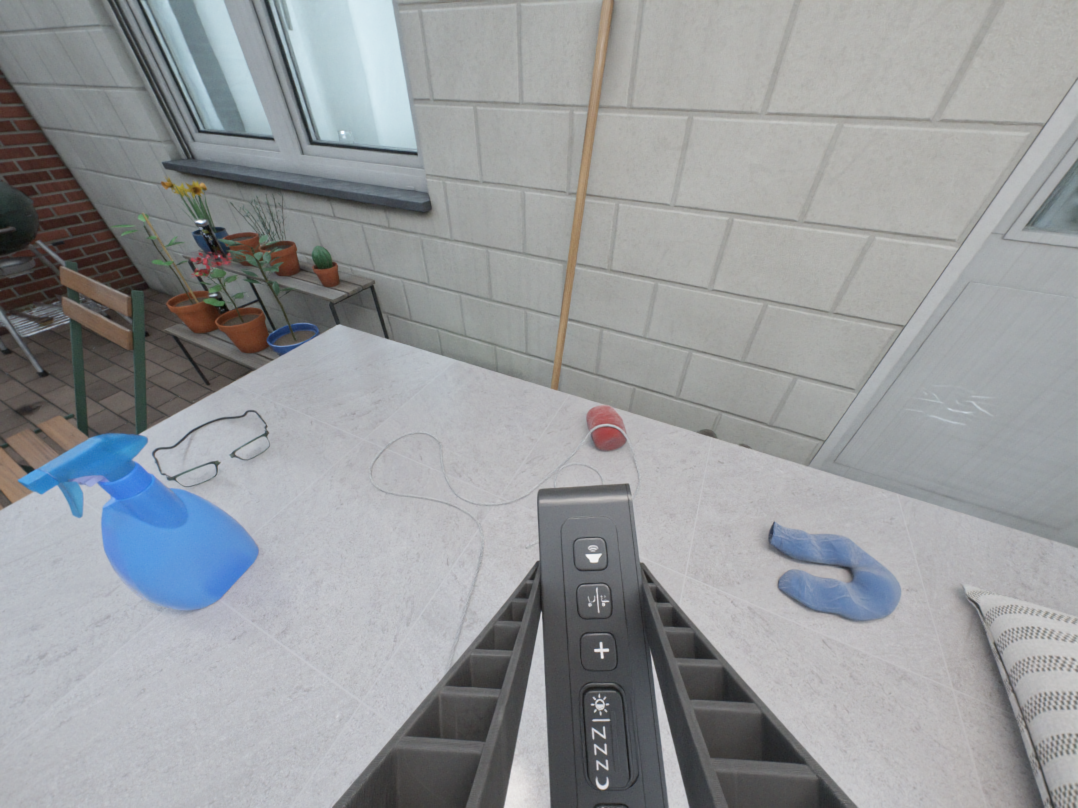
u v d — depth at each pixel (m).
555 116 1.008
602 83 0.922
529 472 0.659
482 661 0.115
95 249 2.602
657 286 1.144
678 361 1.255
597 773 0.139
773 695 0.423
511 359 1.598
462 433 0.729
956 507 1.361
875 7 0.681
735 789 0.077
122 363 2.147
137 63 1.660
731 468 0.671
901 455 1.341
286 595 0.499
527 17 0.915
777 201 0.900
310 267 1.676
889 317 0.931
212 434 0.720
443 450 0.695
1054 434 1.111
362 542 0.556
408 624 0.474
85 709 0.407
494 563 0.535
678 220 1.018
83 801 0.356
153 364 2.141
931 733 0.400
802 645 0.461
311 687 0.424
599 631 0.155
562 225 1.169
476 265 1.402
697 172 0.938
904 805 0.360
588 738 0.142
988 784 0.371
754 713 0.092
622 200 1.052
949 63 0.680
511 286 1.385
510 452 0.693
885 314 0.931
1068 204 3.661
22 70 2.008
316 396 0.808
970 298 1.025
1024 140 0.691
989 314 1.026
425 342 1.790
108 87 1.770
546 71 0.960
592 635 0.154
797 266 0.956
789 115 0.809
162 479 0.639
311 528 0.573
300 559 0.536
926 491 1.376
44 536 0.558
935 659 0.452
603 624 0.156
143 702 0.412
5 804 0.354
